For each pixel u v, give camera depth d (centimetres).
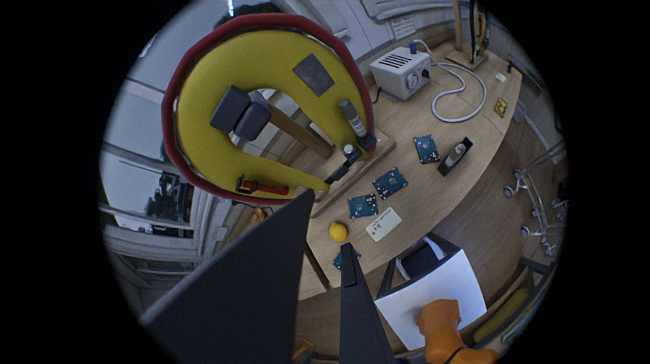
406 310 32.2
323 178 52.2
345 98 22.0
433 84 36.0
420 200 35.4
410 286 34.8
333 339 108.7
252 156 21.9
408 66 28.1
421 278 33.8
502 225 54.0
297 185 35.9
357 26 24.0
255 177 25.4
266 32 7.0
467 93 27.3
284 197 36.9
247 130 15.2
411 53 27.6
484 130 24.3
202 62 5.3
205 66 6.0
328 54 13.5
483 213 70.2
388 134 44.0
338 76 17.5
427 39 30.5
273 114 27.8
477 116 25.7
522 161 39.6
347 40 29.0
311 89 17.4
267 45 8.7
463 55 23.1
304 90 17.2
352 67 16.4
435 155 34.2
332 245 46.9
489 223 64.4
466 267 25.8
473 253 68.2
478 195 75.9
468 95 27.2
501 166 60.9
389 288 48.1
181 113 7.8
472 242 71.6
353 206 45.3
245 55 8.3
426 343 13.7
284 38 8.9
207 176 17.7
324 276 52.4
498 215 59.1
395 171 40.3
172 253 47.5
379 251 38.5
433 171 34.5
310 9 15.1
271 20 5.5
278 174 28.9
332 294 127.9
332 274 44.4
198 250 72.4
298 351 98.4
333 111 23.3
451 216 88.6
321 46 12.0
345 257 7.3
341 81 18.6
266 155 55.8
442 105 34.0
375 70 37.1
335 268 44.4
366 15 19.4
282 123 31.3
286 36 8.7
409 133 40.1
